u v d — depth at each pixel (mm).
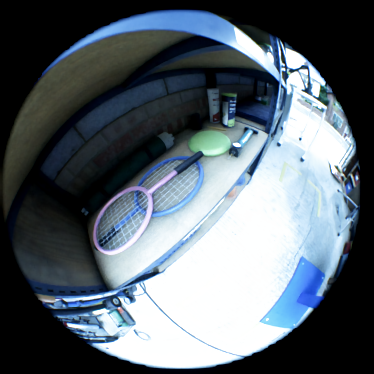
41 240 88
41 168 160
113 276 225
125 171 388
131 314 392
